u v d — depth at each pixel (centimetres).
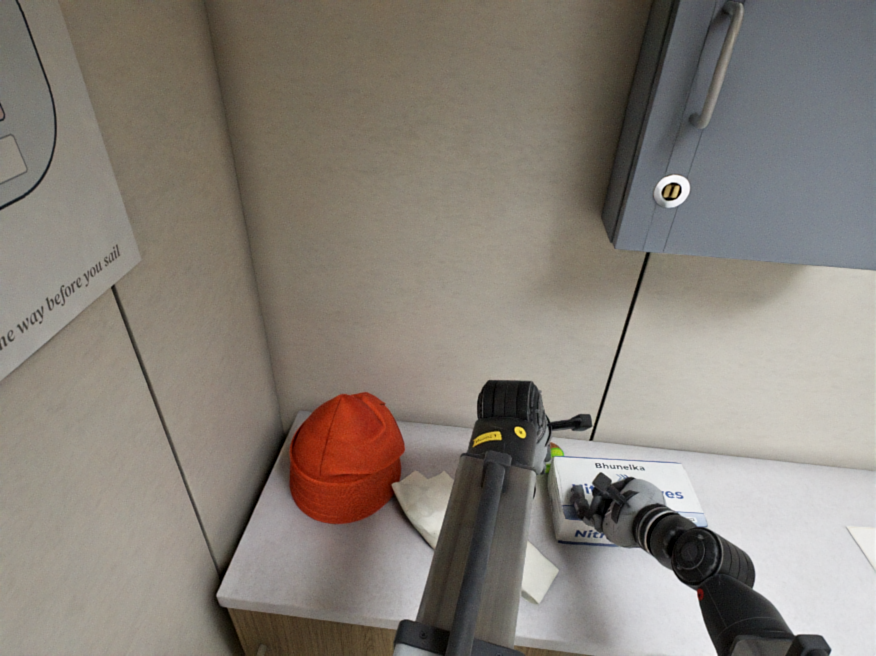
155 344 60.5
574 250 77.5
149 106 55.5
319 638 79.6
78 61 45.4
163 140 58.4
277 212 79.1
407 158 72.3
